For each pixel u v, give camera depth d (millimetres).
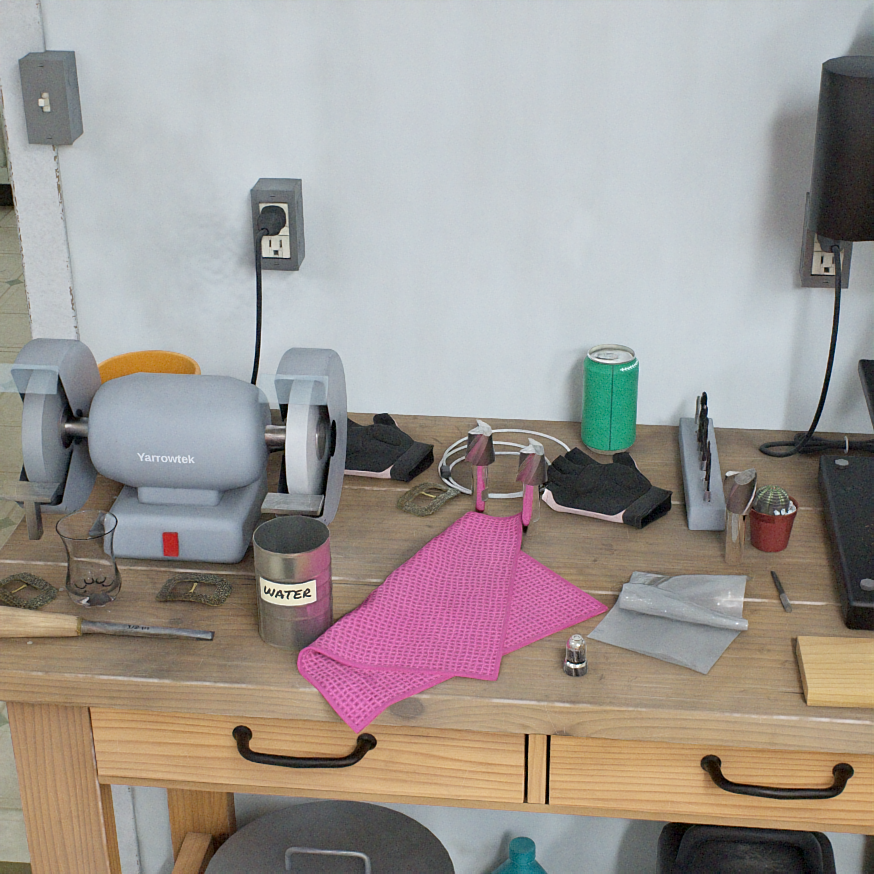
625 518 1842
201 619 1690
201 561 1783
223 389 1747
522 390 2099
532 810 1703
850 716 1533
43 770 1753
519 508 1888
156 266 2079
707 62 1888
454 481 1947
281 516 1777
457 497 1912
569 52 1900
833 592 1723
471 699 1565
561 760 1665
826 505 1843
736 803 1664
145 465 1745
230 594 1732
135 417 1735
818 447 1992
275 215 1948
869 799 1644
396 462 1940
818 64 1874
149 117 1993
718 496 1846
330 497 1772
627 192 1967
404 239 2025
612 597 1719
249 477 1759
